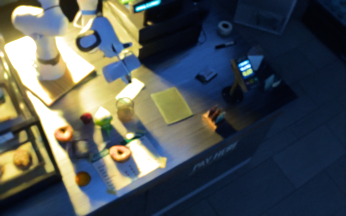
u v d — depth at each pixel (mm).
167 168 1676
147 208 2159
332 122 3038
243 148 2331
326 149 2885
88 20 1647
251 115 1880
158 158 1698
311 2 3399
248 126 1847
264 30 3536
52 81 1856
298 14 3762
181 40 2074
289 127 2969
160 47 2014
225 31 2150
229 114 1871
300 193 2656
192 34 2089
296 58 3403
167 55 2048
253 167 2739
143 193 1897
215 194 2595
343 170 2793
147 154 1704
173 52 2064
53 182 1567
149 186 1810
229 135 1803
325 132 2975
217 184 2639
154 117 1819
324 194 2667
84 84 1888
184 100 1892
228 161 2368
